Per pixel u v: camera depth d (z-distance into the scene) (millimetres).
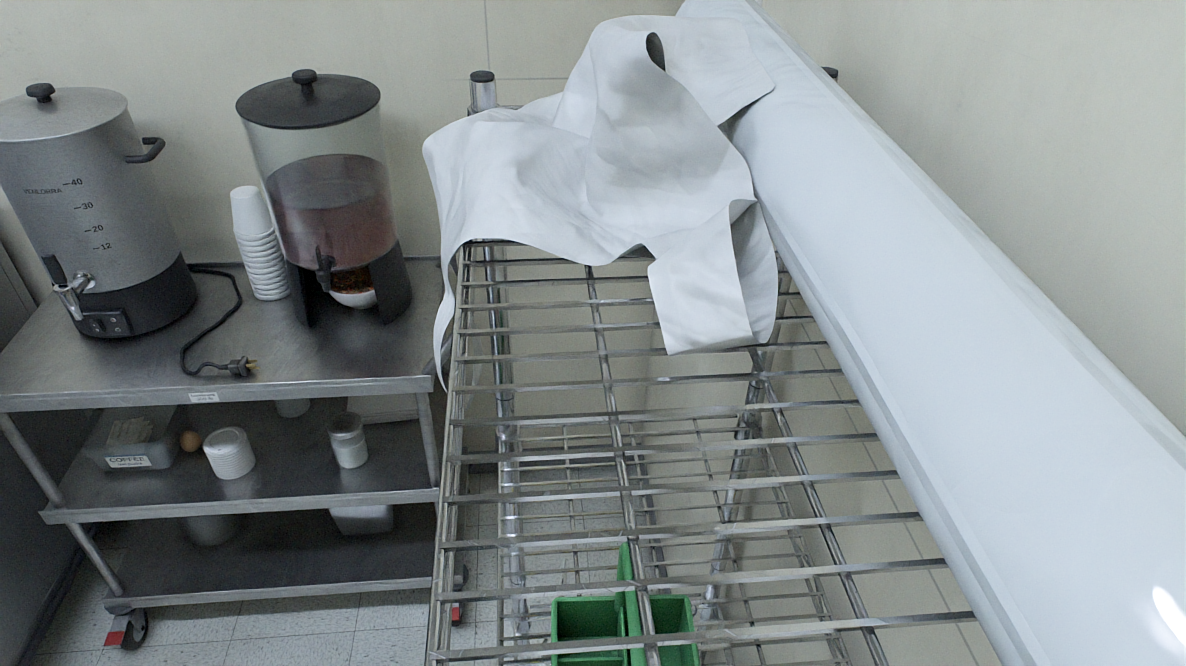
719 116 534
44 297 1766
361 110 1279
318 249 1329
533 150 542
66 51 1431
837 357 383
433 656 285
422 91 1542
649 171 516
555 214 514
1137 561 220
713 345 408
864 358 345
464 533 1928
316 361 1441
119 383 1381
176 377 1397
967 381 290
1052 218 468
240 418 1770
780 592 1024
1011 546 250
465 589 1979
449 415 387
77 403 1360
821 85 509
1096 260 433
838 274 378
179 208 1656
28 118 1236
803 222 421
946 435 287
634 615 577
